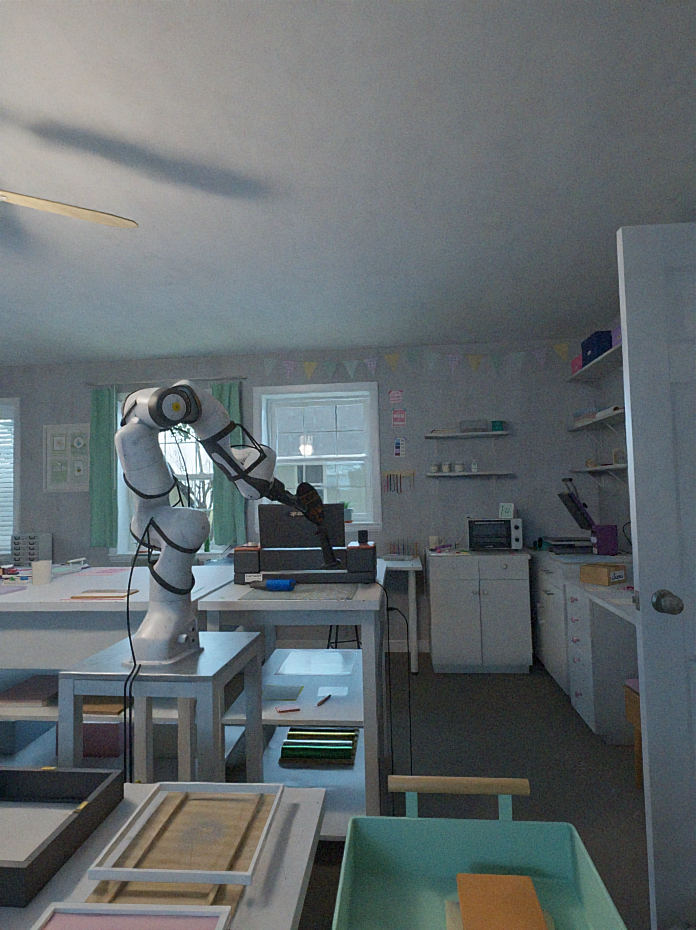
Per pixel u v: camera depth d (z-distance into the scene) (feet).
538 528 13.942
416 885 2.605
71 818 2.400
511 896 2.353
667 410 5.032
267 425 15.360
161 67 4.858
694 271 5.107
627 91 5.296
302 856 2.336
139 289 10.050
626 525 12.150
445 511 14.188
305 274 9.547
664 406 5.036
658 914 4.827
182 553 4.710
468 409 14.255
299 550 7.102
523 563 12.153
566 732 9.259
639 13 4.422
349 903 2.475
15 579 7.929
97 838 2.494
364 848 2.708
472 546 12.858
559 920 2.374
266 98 5.271
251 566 7.153
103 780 2.793
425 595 14.136
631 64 4.957
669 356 5.056
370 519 14.955
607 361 11.620
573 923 2.356
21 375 15.516
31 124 5.555
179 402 4.559
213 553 14.638
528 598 12.107
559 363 14.086
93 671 4.317
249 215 7.477
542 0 4.282
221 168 6.384
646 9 4.386
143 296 10.407
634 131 5.898
